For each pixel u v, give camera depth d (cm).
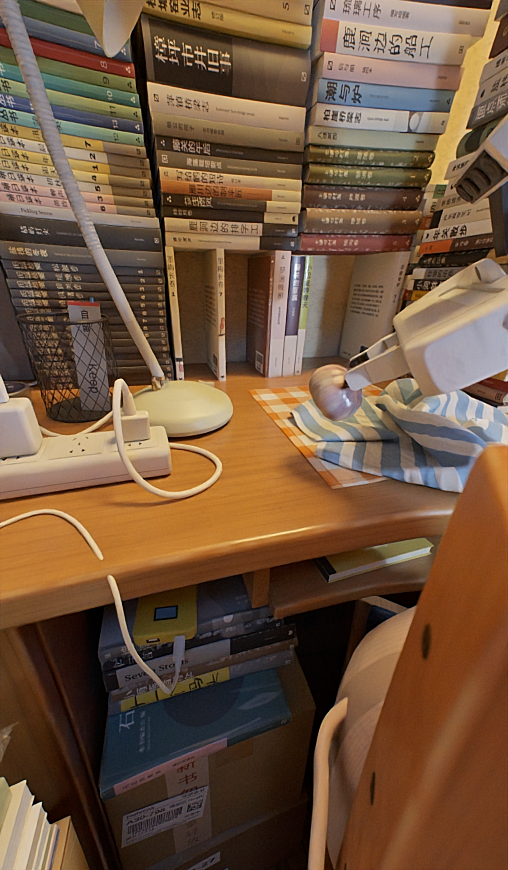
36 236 45.6
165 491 28.2
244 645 41.1
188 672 40.1
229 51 43.4
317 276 72.8
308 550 26.4
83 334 43.5
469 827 8.5
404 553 39.3
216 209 49.3
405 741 10.5
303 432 41.5
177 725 39.3
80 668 35.8
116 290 36.2
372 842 13.1
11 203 43.8
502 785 7.5
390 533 28.2
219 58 43.3
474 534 7.9
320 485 31.3
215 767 42.7
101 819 41.7
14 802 24.2
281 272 55.6
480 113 46.7
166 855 49.3
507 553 6.1
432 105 50.7
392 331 66.6
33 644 25.8
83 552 23.5
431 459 35.3
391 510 28.2
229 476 32.4
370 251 58.5
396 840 10.5
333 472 33.2
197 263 65.5
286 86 46.1
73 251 47.0
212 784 44.4
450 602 8.6
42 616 22.1
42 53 39.8
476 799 8.0
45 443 31.1
